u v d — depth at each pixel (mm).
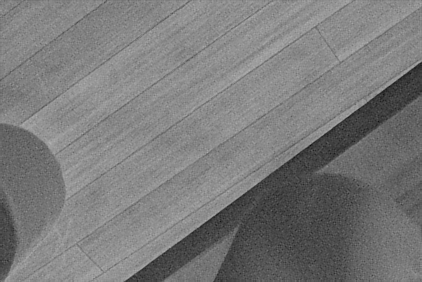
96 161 1276
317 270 105
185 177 1305
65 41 1190
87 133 1255
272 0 1199
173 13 1191
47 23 1176
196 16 1196
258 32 1217
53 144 1256
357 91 1275
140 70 1222
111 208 1313
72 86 1220
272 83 1254
